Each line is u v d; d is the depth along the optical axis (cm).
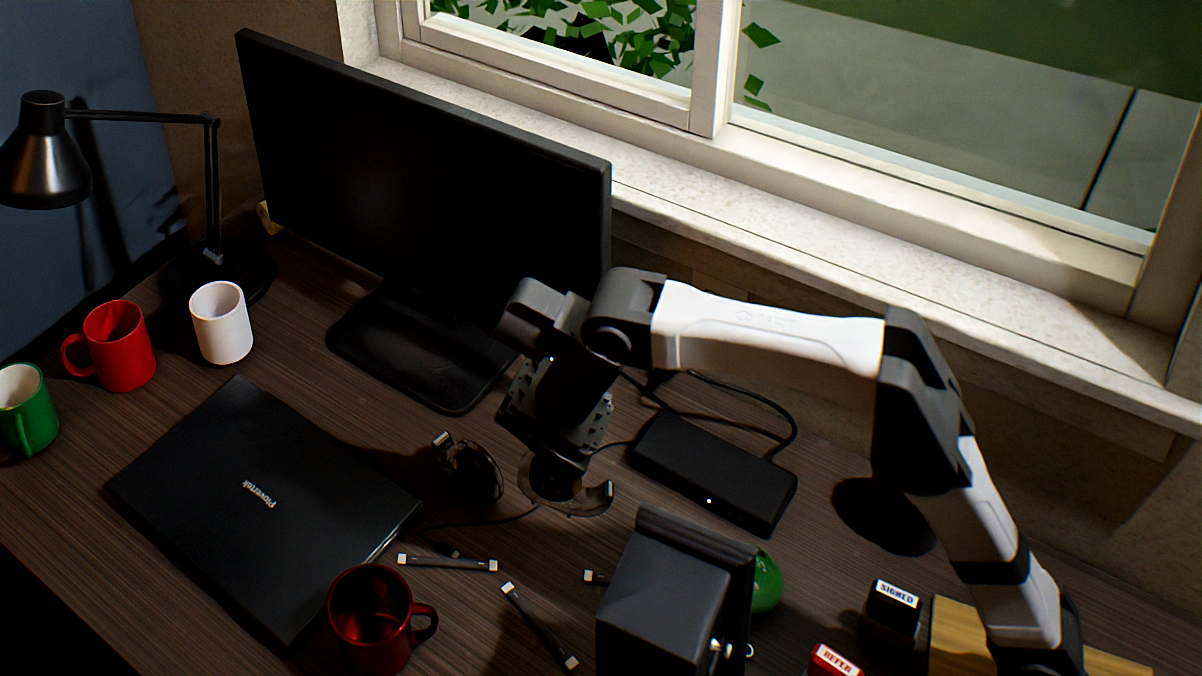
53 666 167.5
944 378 91.8
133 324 155.5
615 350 98.4
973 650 109.8
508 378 146.3
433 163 131.6
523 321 104.8
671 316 96.2
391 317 156.4
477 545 126.4
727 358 94.9
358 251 151.7
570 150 117.5
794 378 92.7
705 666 98.4
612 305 98.5
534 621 117.6
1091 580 115.2
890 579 117.7
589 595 119.9
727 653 97.3
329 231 154.2
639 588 98.1
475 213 130.8
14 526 135.7
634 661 96.5
